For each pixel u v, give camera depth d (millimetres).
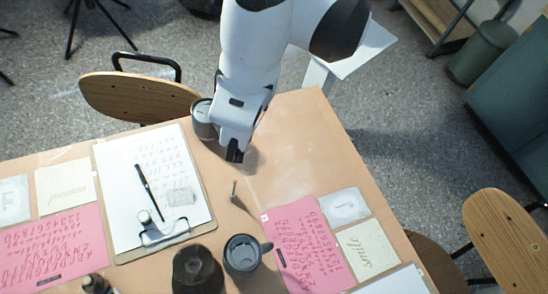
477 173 1971
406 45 2453
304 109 1073
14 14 2098
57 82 1893
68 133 1747
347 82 2192
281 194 917
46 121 1764
